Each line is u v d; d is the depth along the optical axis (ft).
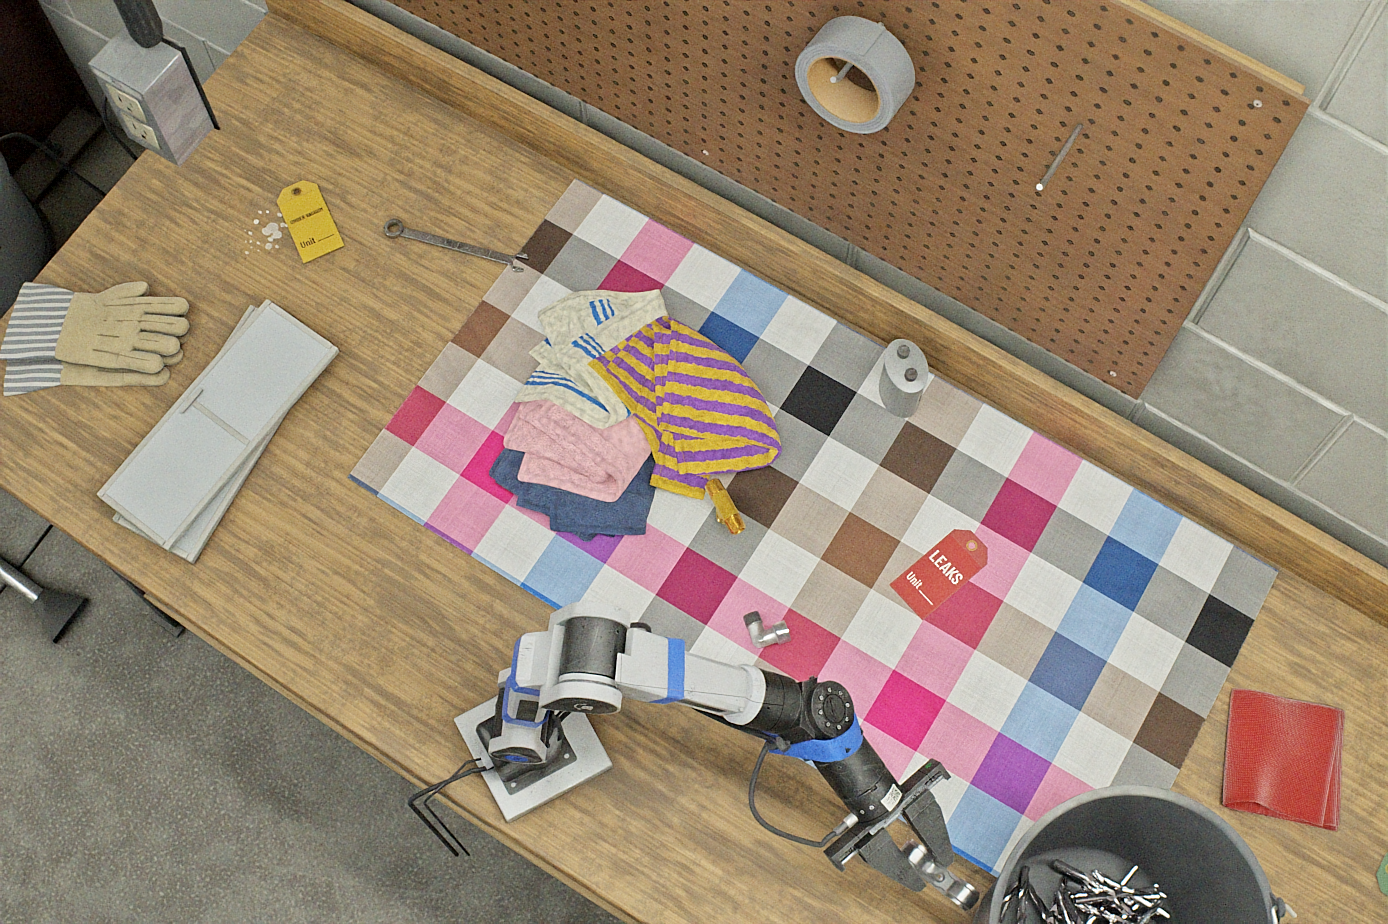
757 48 5.537
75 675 9.184
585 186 7.008
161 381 6.639
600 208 6.963
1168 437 6.278
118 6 3.733
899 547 6.350
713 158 6.353
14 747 9.011
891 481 6.460
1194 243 5.025
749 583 6.295
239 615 6.255
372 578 6.315
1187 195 4.848
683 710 6.105
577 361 6.402
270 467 6.502
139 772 8.960
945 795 5.962
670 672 4.808
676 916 5.800
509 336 6.722
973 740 6.044
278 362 6.608
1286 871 5.834
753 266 6.820
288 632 6.228
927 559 6.321
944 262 6.012
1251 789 5.849
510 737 5.429
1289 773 5.948
